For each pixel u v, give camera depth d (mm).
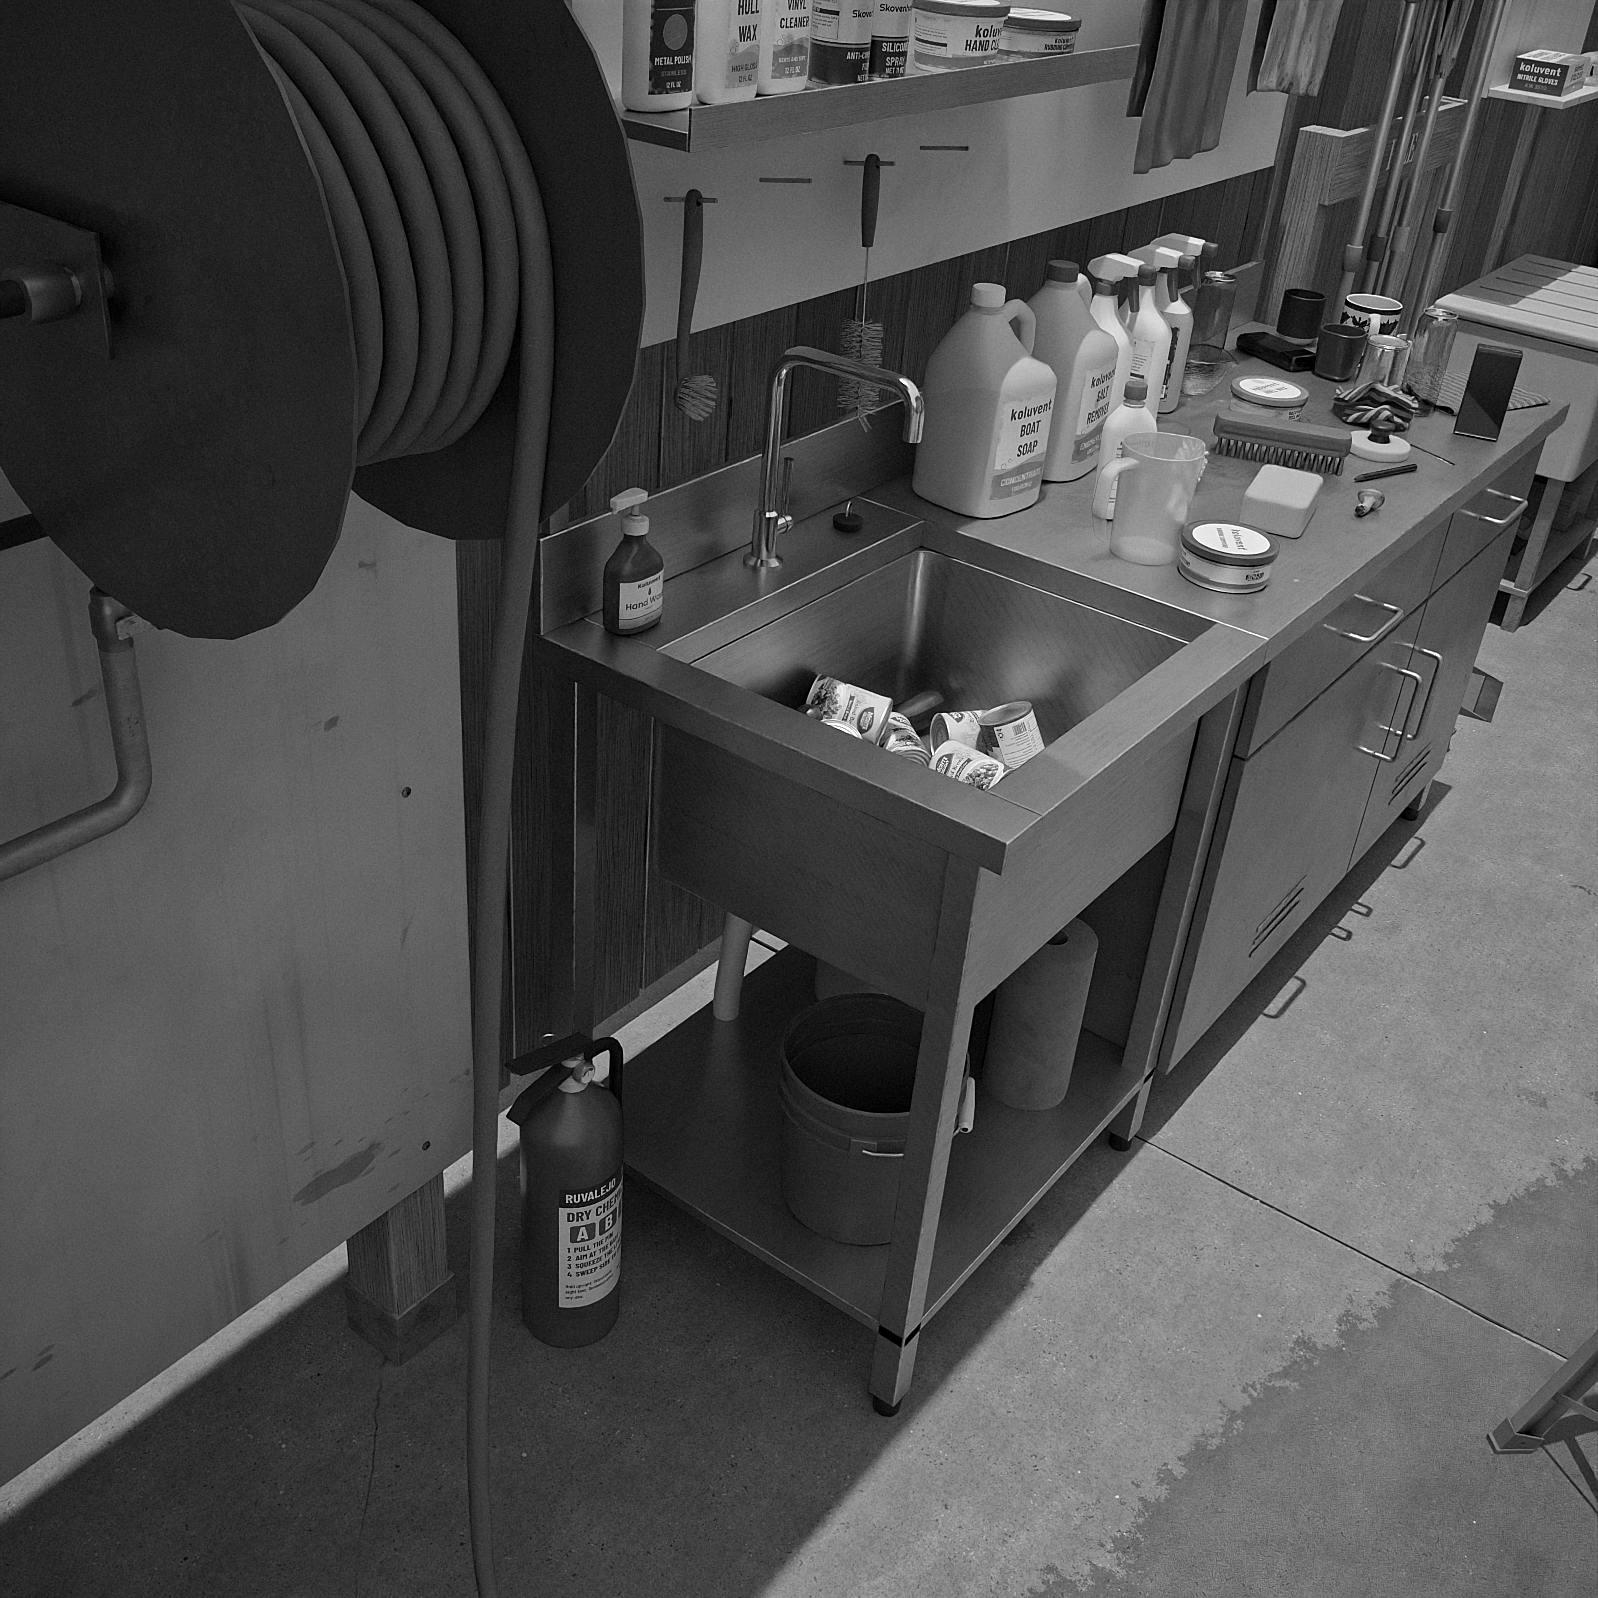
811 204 2051
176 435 966
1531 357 4039
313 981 1720
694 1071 2432
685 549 2096
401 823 1739
